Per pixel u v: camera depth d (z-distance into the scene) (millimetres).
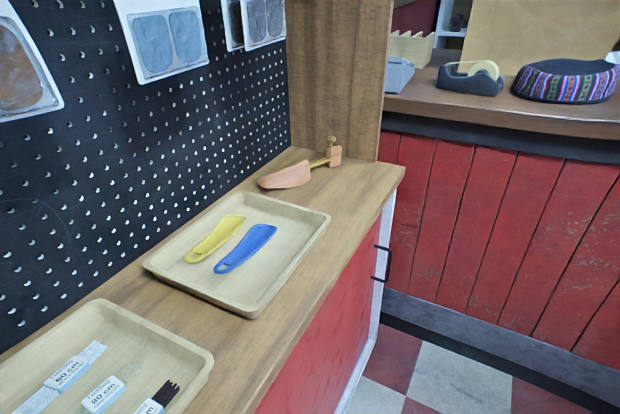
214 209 706
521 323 1140
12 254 473
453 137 935
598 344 1062
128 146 573
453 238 1097
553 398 1237
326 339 812
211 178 763
